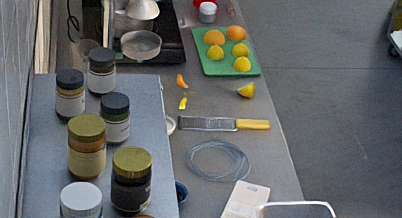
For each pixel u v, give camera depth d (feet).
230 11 9.249
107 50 4.801
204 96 7.846
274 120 7.566
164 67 8.252
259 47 14.291
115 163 3.842
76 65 8.199
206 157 7.047
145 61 8.237
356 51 14.374
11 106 3.650
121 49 7.184
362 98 13.081
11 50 3.641
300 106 12.793
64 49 8.450
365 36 14.870
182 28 8.955
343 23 15.249
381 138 12.162
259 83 8.092
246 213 6.167
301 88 13.239
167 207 4.068
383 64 14.043
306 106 12.801
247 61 8.185
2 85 3.230
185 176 6.815
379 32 15.039
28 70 4.864
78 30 8.690
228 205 6.238
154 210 4.044
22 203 4.032
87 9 8.787
